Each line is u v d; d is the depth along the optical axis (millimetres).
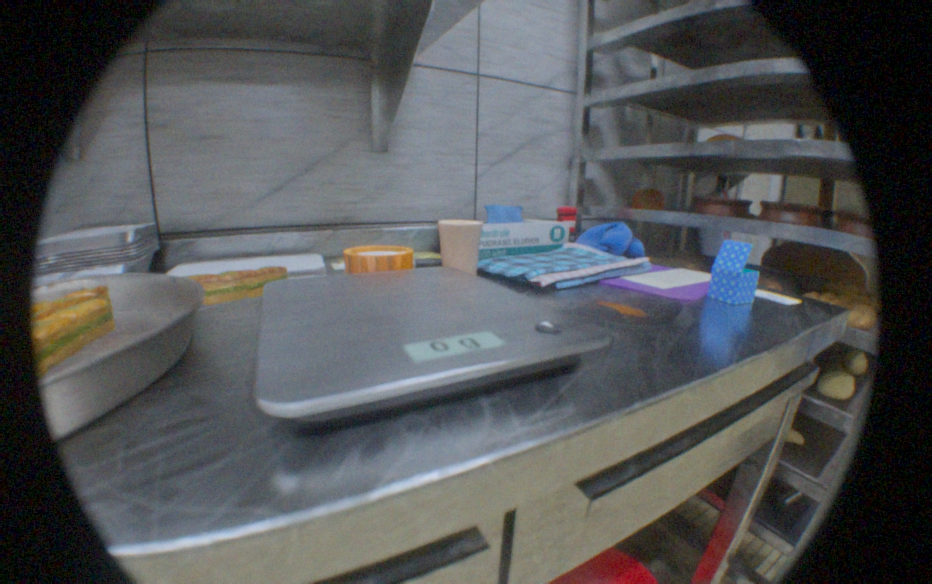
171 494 131
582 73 790
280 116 599
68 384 146
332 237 657
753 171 810
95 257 371
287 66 580
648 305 394
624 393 216
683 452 243
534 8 738
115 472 137
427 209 761
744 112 744
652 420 214
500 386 223
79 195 490
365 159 681
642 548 1000
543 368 233
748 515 487
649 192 814
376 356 206
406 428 182
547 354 215
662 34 667
